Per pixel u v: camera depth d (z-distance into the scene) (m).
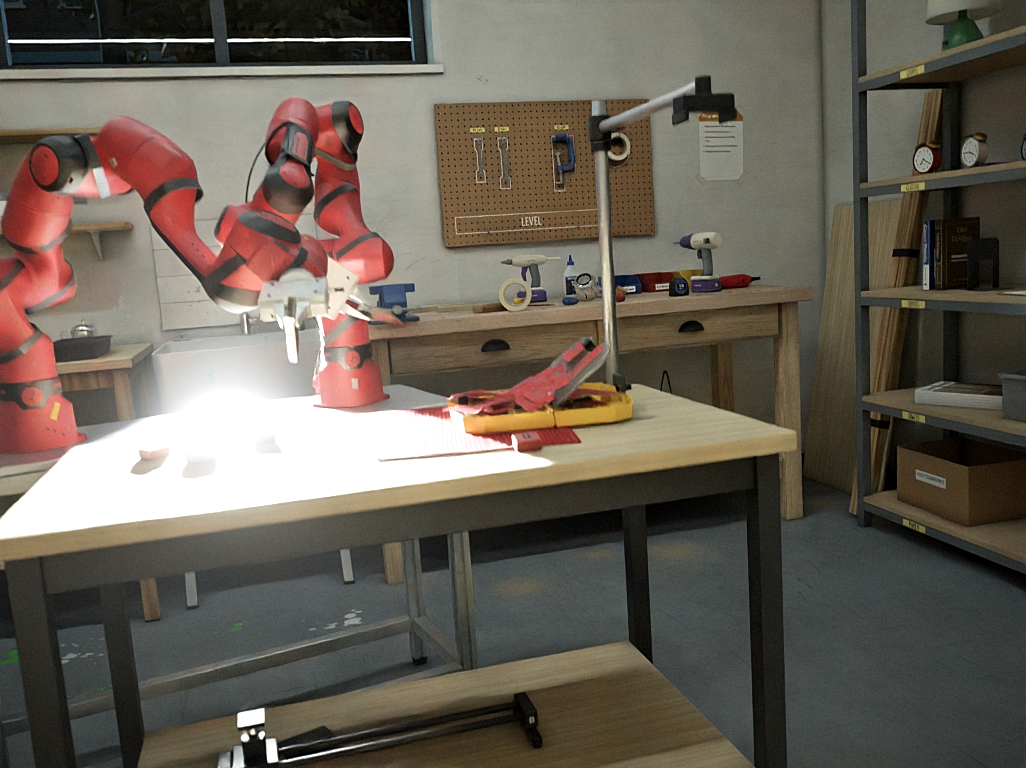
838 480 3.890
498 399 1.707
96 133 3.094
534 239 3.738
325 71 3.440
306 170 1.826
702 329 3.316
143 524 1.165
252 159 3.426
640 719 1.706
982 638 2.420
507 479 1.292
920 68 2.848
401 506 1.285
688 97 1.408
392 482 1.267
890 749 1.937
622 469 1.339
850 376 3.850
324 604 2.979
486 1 3.592
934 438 3.582
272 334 3.394
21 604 1.155
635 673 1.889
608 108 3.757
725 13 3.871
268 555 1.243
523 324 3.090
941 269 3.023
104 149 1.605
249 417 2.048
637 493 1.383
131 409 2.837
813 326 4.171
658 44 3.806
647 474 1.384
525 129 3.673
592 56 3.736
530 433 1.431
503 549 3.406
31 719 1.175
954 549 3.087
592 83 3.749
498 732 1.694
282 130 1.927
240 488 1.293
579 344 1.748
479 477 1.280
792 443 1.412
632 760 1.573
